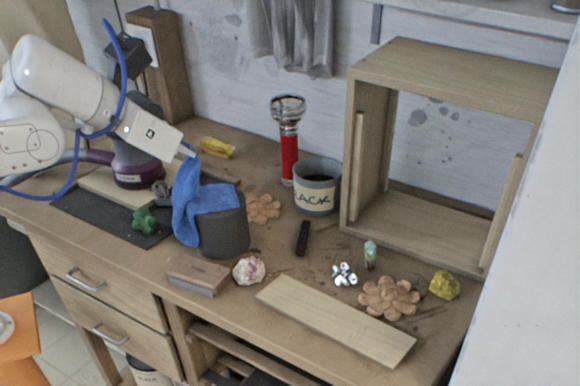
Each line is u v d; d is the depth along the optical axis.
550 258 0.519
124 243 1.065
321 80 1.175
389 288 0.942
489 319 0.616
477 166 1.102
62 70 0.697
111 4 1.374
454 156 1.116
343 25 1.064
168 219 1.113
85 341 1.570
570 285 0.527
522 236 0.521
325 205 1.104
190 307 0.960
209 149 1.299
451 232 1.061
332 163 1.123
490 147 1.060
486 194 1.133
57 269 1.264
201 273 0.958
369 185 1.091
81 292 1.283
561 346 0.583
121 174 1.135
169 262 1.024
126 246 1.058
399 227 1.073
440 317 0.921
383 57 0.869
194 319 1.152
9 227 1.953
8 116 0.688
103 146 1.333
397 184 1.210
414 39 0.925
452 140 1.095
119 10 1.373
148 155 1.140
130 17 1.243
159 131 0.802
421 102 1.079
